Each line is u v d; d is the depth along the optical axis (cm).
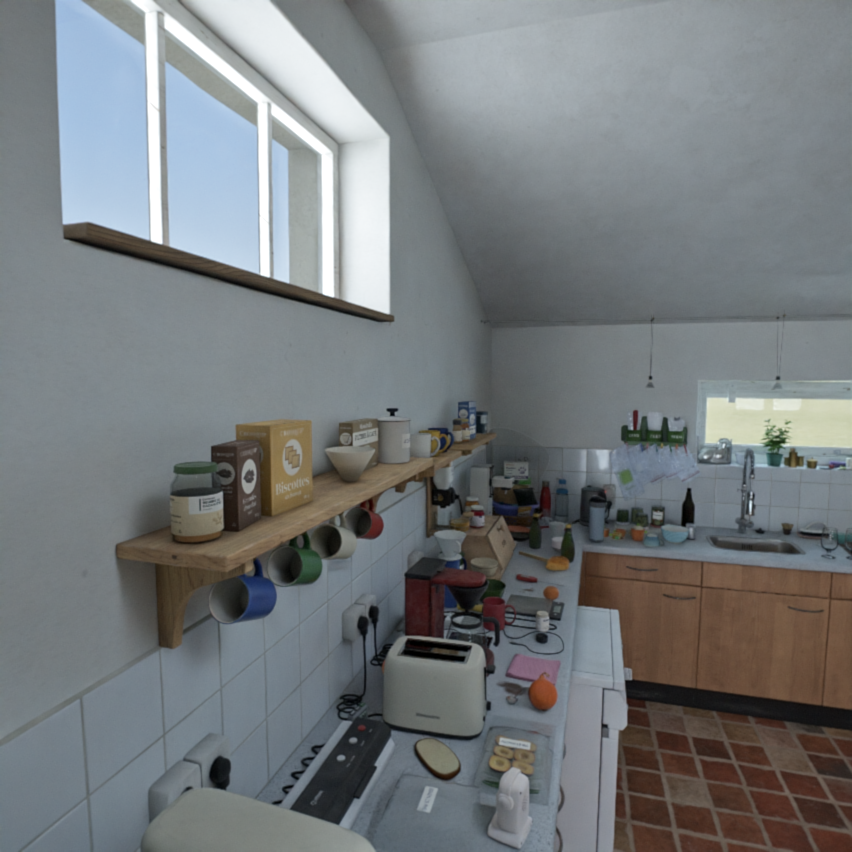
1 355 68.1
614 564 311.8
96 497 82.0
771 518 338.5
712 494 347.3
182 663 98.9
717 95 182.1
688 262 279.4
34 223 71.5
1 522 68.6
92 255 80.1
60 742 75.9
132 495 88.4
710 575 297.6
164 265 93.9
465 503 313.1
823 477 328.7
